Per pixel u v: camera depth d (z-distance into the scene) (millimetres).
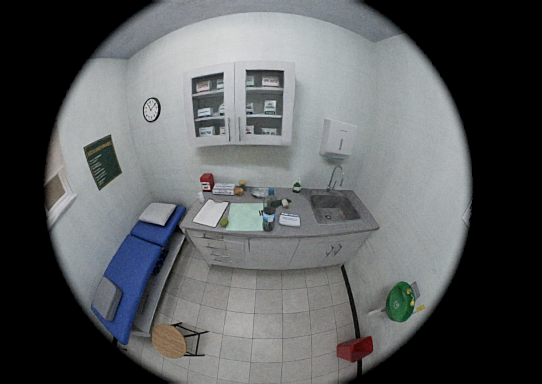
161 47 517
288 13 380
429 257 229
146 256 857
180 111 962
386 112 664
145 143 1125
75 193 340
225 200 1177
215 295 1108
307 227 907
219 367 343
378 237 830
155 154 1207
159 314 714
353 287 960
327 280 1227
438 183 256
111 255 697
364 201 1120
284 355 505
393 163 703
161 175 1365
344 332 586
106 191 763
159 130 1053
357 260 1058
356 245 1034
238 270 1418
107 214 760
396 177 677
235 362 429
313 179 1301
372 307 550
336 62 637
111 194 837
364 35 322
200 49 626
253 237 884
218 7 277
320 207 1335
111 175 825
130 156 1102
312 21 405
